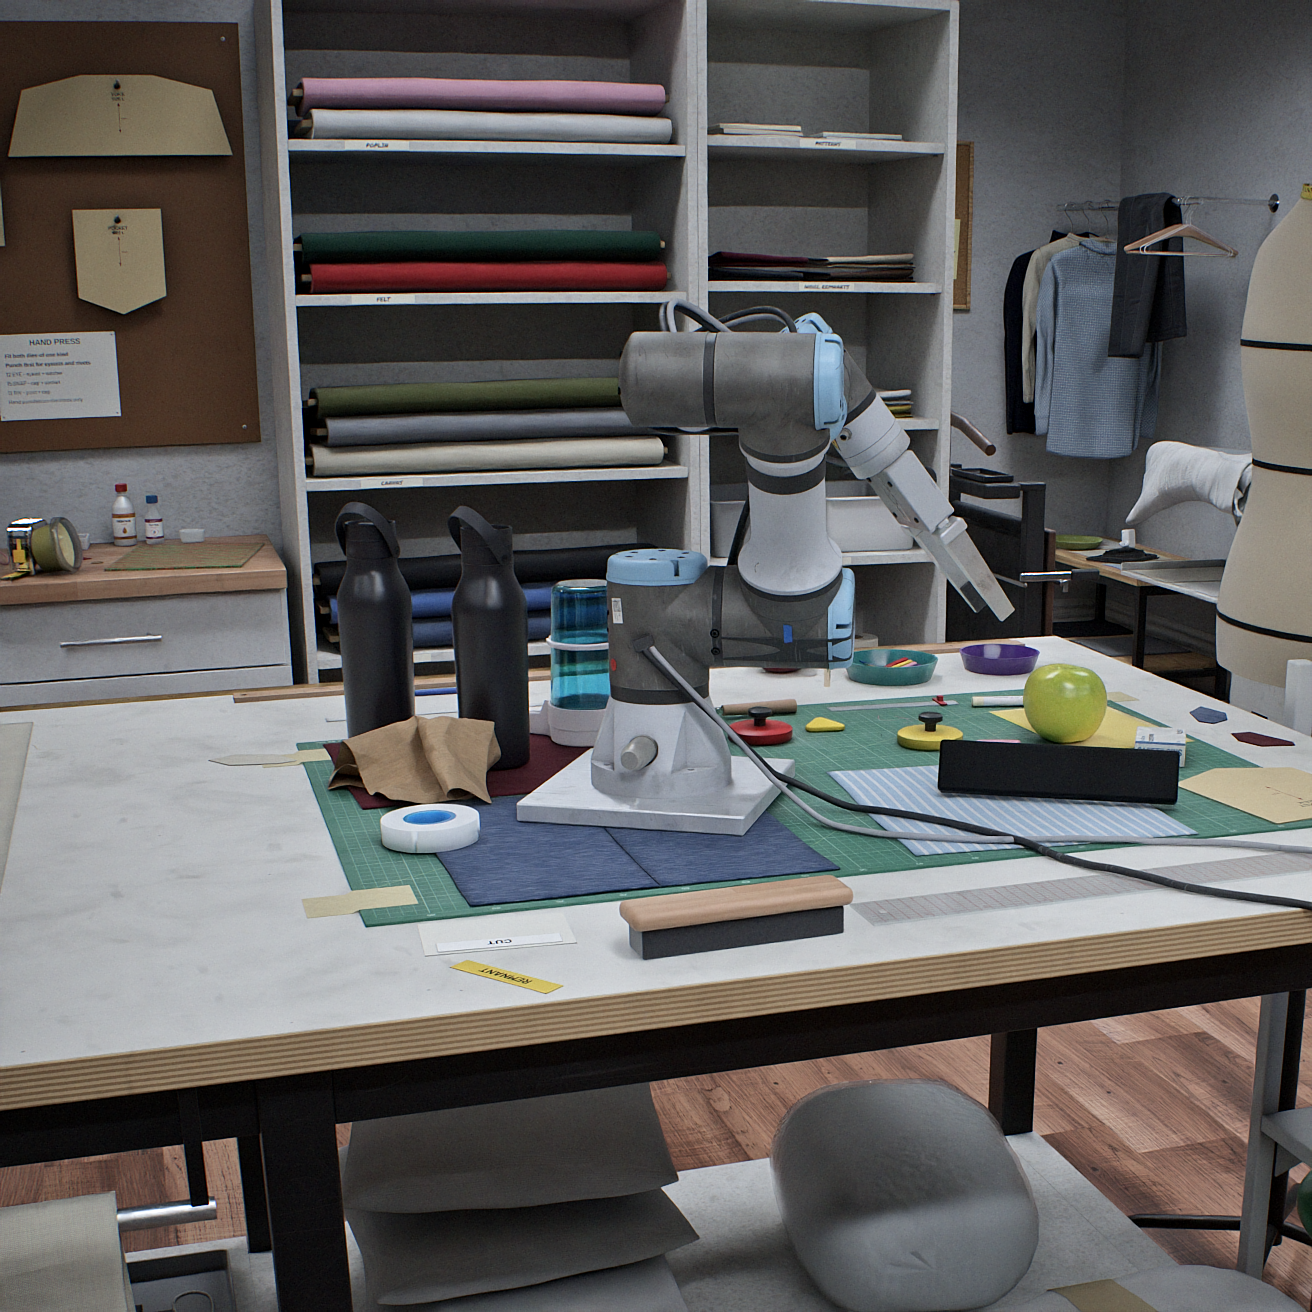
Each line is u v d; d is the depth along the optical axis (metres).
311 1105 1.255
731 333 1.472
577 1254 2.031
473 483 3.372
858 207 3.879
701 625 1.628
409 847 1.556
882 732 1.990
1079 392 6.513
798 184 3.820
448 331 3.661
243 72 3.400
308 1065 1.210
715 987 1.298
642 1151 2.027
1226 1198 2.965
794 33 3.725
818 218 3.856
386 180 3.535
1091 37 6.629
